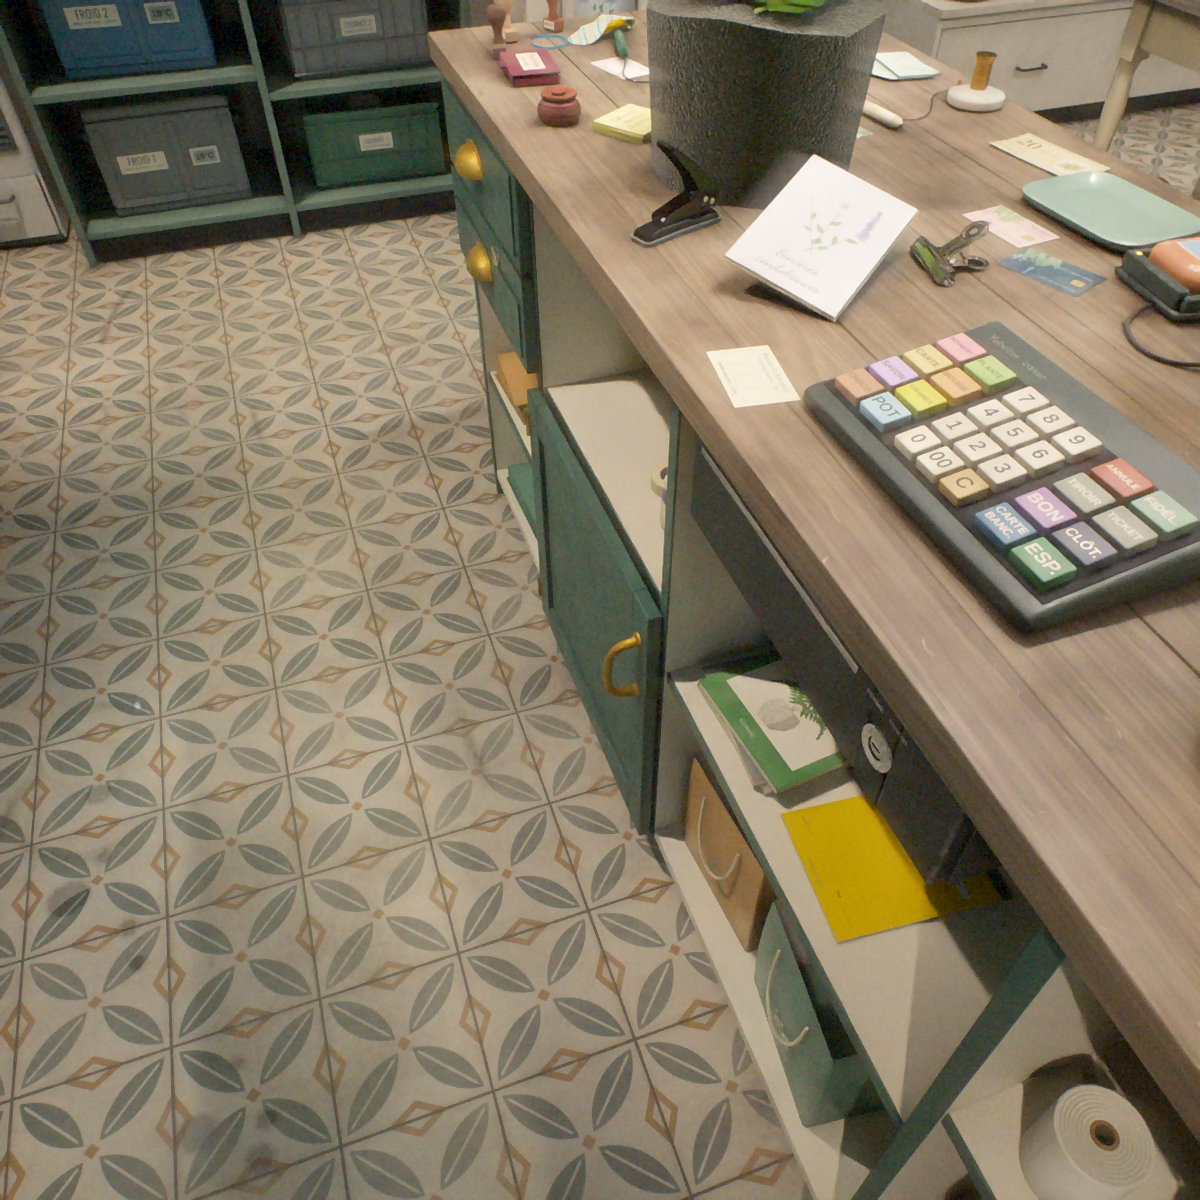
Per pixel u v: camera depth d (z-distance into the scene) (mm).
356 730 1685
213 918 1440
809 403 752
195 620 1871
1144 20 2269
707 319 861
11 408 2378
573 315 1366
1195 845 490
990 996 897
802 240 888
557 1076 1283
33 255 2955
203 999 1355
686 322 858
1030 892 501
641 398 1412
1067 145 1147
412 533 2050
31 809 1573
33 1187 1192
